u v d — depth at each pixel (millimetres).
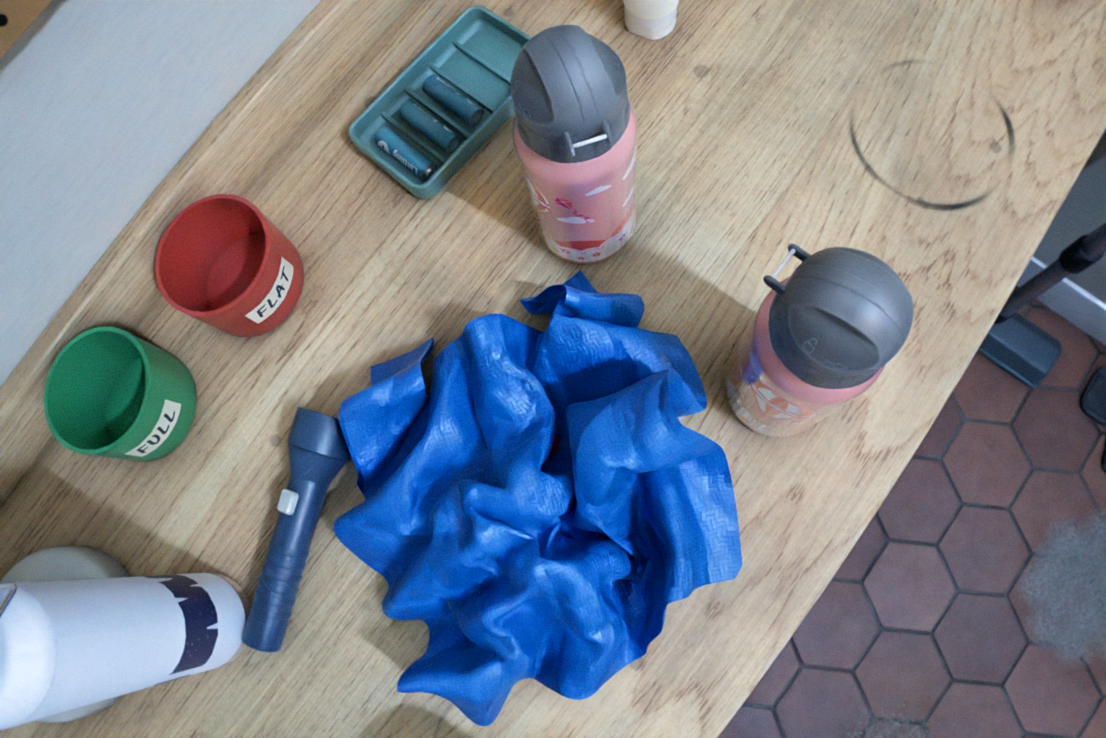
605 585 414
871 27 512
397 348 497
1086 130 474
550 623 414
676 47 526
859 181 486
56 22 358
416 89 539
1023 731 1154
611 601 421
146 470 499
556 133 340
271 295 474
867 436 446
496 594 387
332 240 523
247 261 523
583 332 432
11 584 282
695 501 405
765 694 1225
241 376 507
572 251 470
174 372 481
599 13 541
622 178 393
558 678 416
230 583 462
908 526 1260
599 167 370
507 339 434
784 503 444
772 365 337
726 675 424
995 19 502
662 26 517
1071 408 1268
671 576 372
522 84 338
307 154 543
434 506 416
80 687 307
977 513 1249
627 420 376
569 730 427
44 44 359
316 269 519
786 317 304
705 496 405
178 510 490
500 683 382
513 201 512
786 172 494
